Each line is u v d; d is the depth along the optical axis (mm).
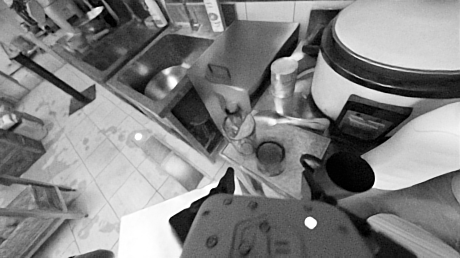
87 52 1419
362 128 383
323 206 104
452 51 247
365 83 312
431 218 321
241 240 87
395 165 275
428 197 338
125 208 1481
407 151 238
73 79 3402
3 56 4742
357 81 322
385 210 347
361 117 360
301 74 592
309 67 578
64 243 1481
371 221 340
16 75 4854
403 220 325
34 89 3783
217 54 718
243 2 787
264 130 526
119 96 2096
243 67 622
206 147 1315
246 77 589
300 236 86
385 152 281
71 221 1582
